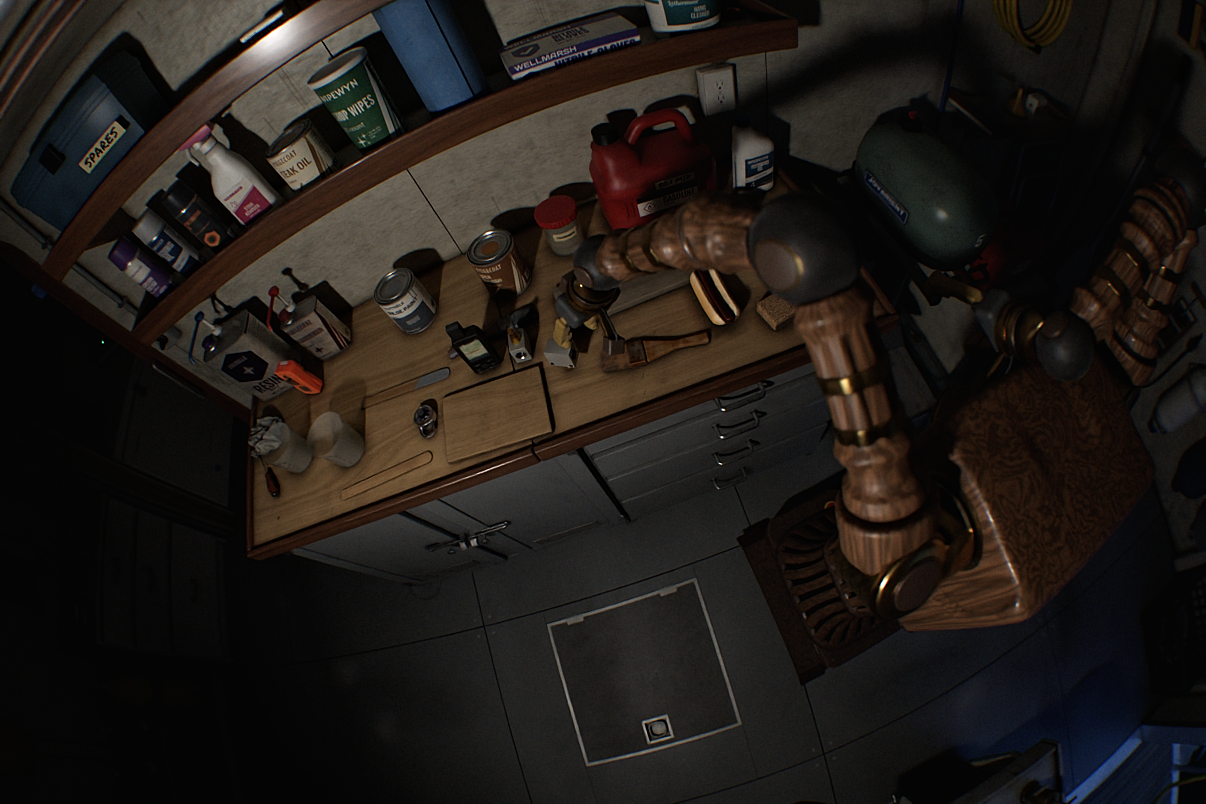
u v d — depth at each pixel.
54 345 1.706
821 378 0.361
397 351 1.129
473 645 1.735
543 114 0.903
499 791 1.479
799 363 0.863
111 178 0.489
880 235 0.938
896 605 0.378
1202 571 0.622
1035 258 1.123
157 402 1.983
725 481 1.575
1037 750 0.615
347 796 1.582
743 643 1.489
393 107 0.698
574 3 0.679
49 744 0.935
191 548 1.983
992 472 0.346
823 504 1.405
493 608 1.773
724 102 0.914
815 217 0.292
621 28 0.632
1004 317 0.369
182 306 0.793
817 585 1.129
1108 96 0.634
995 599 0.343
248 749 1.770
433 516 1.225
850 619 1.083
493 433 0.952
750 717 1.379
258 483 1.109
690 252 0.407
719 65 0.843
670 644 1.557
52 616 1.314
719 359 0.896
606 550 1.749
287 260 1.035
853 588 0.423
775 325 0.868
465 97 0.686
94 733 1.248
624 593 1.671
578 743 1.494
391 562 1.454
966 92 0.888
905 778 1.102
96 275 0.790
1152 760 0.537
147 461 1.823
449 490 0.955
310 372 1.116
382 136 0.714
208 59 0.536
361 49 0.588
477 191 1.046
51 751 0.925
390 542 1.289
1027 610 0.293
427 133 0.686
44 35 0.146
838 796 1.161
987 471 0.348
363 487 1.001
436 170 0.963
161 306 0.766
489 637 1.732
